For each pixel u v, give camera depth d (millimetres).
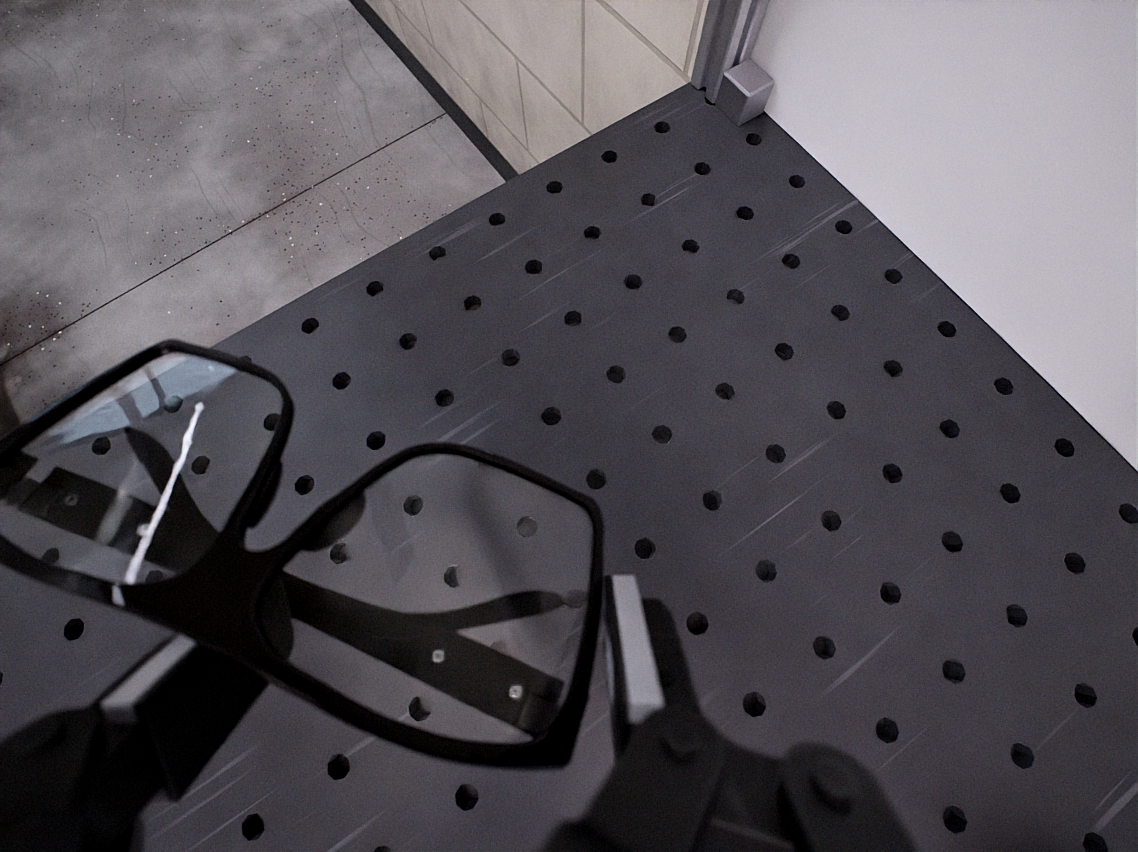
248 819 247
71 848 55
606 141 365
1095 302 256
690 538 279
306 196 1246
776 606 267
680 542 279
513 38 798
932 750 246
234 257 1197
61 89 1382
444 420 303
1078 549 273
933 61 258
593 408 303
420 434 300
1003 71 235
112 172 1286
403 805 244
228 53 1406
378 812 243
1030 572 270
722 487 287
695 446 295
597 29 615
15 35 1457
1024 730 247
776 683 256
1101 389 277
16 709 259
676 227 341
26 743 63
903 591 268
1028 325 293
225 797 246
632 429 299
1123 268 238
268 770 249
